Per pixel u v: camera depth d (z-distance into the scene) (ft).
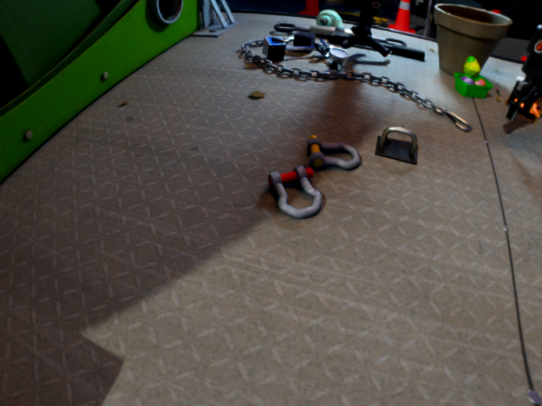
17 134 2.182
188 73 3.256
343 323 1.439
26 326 1.396
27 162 2.348
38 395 1.173
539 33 1.850
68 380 1.229
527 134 2.527
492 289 1.491
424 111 2.705
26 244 1.764
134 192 2.053
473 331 1.346
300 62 3.380
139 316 1.474
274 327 1.440
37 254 1.713
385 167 2.171
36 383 1.207
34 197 2.053
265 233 1.810
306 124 2.528
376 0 2.666
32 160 2.361
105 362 1.305
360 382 1.243
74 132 2.600
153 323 1.452
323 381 1.259
